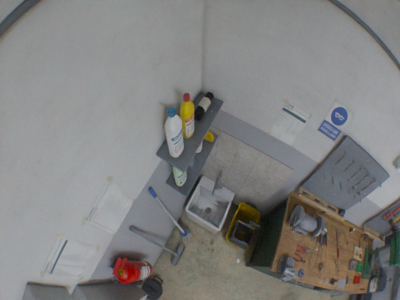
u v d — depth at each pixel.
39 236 0.264
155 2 0.438
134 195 0.802
